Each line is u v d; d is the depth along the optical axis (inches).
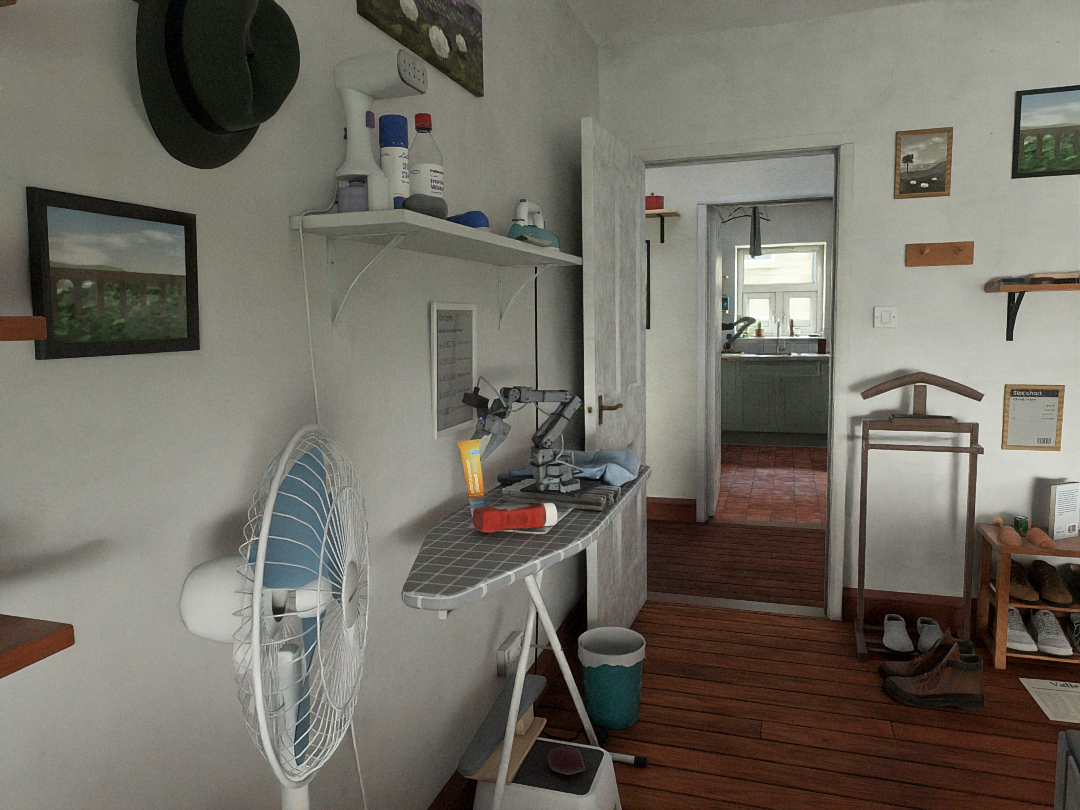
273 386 48.60
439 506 72.34
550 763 70.68
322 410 53.79
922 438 120.20
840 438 123.50
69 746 35.04
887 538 123.47
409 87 50.33
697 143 125.89
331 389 54.82
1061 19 108.47
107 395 36.70
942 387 111.34
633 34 124.96
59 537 34.38
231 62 37.68
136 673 38.62
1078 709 96.99
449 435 74.25
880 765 86.01
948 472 119.57
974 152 113.64
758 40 121.23
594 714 95.00
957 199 115.02
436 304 69.12
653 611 132.15
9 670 23.78
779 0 113.19
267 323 47.94
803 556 160.58
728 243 312.39
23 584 32.79
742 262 322.91
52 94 33.72
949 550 120.77
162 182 39.72
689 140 126.23
